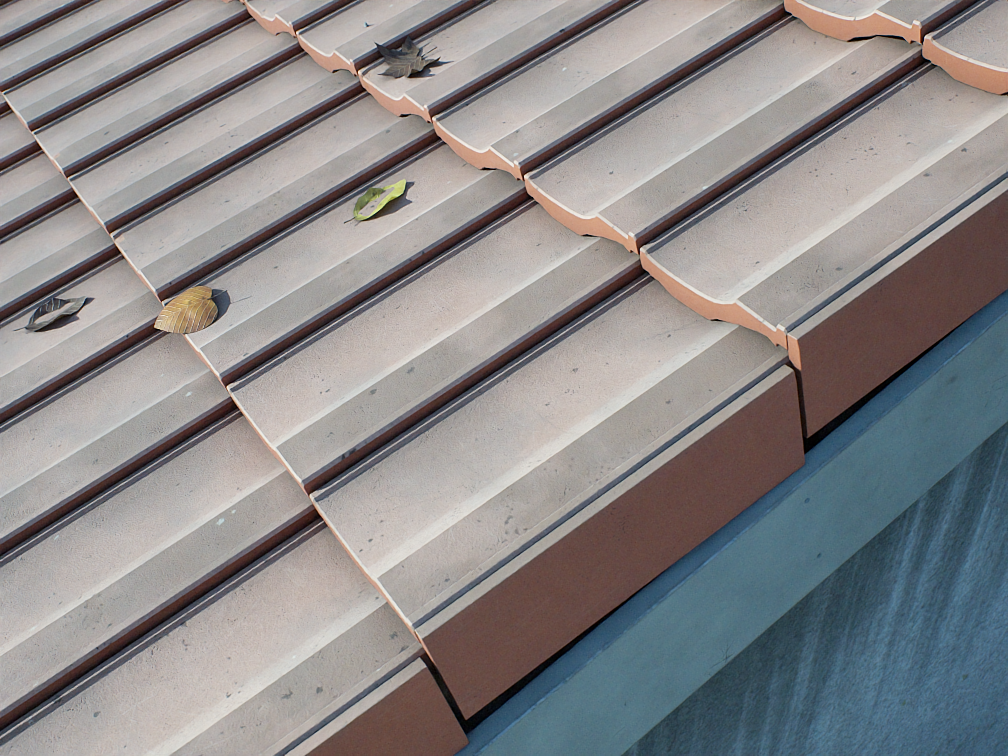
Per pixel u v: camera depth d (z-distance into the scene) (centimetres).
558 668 93.3
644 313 102.9
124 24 183.4
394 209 126.3
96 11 195.1
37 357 125.1
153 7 184.7
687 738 114.2
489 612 84.0
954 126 106.1
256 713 84.0
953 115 107.5
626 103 120.9
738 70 122.7
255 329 113.7
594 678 94.6
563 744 97.0
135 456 108.5
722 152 109.8
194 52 170.4
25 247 147.7
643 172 113.6
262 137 142.4
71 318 132.8
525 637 88.0
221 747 82.7
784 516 98.9
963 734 160.4
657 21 135.5
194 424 110.3
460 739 89.9
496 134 126.2
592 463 89.4
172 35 174.0
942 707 150.4
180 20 182.5
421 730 86.4
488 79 133.2
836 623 120.3
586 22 137.0
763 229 102.7
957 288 98.4
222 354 112.2
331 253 123.2
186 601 94.8
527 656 89.4
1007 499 129.3
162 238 134.6
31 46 191.2
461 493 92.8
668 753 113.5
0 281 142.9
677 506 90.9
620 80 124.3
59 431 117.7
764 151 107.6
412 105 134.1
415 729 85.9
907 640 133.1
